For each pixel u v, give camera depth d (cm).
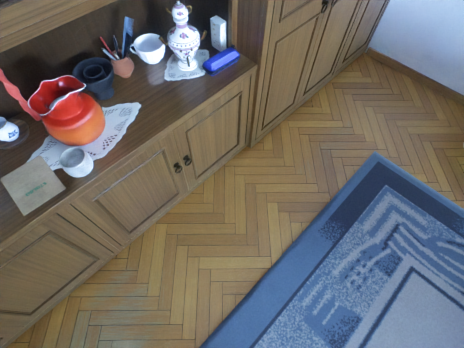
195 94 107.4
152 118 101.0
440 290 133.2
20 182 87.0
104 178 92.8
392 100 195.9
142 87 108.7
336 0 125.9
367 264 138.6
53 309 126.7
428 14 177.0
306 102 193.4
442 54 185.2
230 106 123.4
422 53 193.2
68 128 82.9
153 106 103.9
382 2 175.5
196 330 123.6
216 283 133.6
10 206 83.1
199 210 152.1
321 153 172.4
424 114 189.8
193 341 121.5
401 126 184.2
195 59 115.7
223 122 127.9
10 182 86.9
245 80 118.9
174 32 101.6
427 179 164.5
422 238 145.8
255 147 173.7
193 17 124.5
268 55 115.8
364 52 221.3
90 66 98.6
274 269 136.7
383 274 136.4
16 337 115.0
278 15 103.2
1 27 58.1
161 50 110.7
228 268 137.2
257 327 124.1
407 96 198.0
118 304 128.2
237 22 110.0
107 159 92.0
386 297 131.2
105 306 127.7
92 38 103.1
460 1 162.4
